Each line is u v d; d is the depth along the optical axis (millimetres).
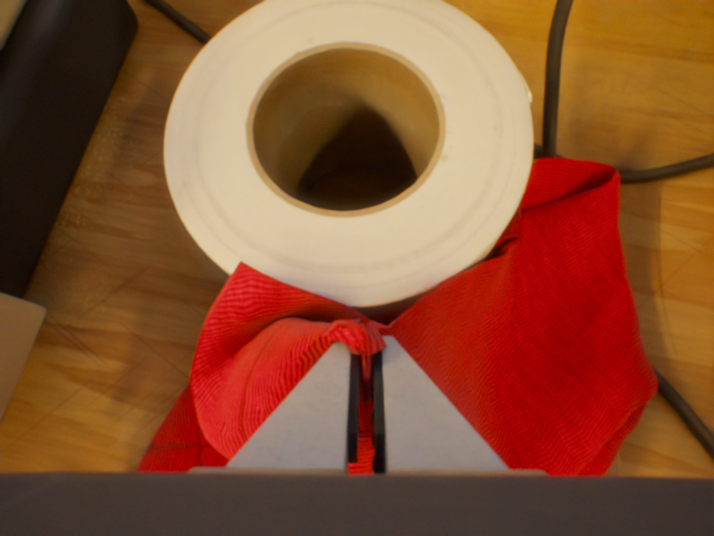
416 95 212
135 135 324
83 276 297
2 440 272
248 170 191
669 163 297
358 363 109
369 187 304
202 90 204
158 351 281
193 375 172
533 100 315
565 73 319
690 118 305
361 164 302
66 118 292
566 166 247
